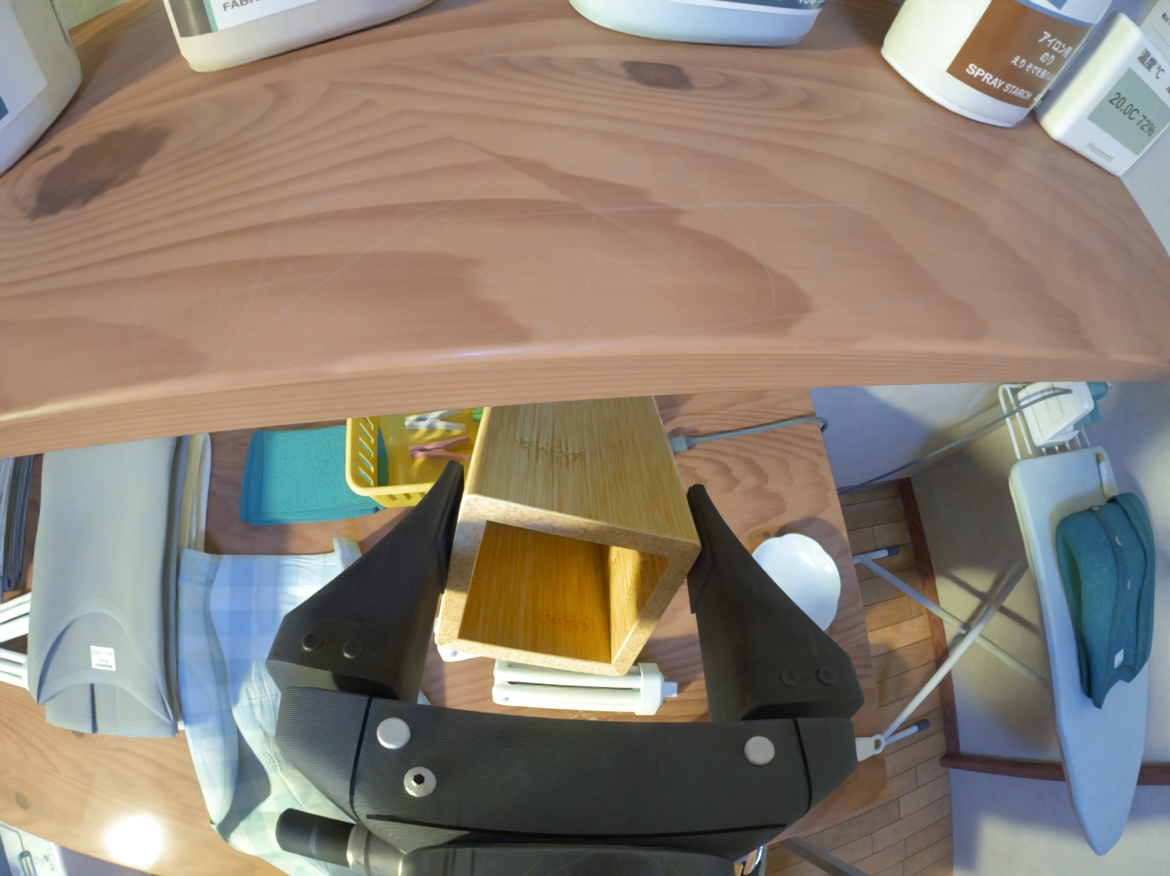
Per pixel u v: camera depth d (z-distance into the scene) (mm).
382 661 97
